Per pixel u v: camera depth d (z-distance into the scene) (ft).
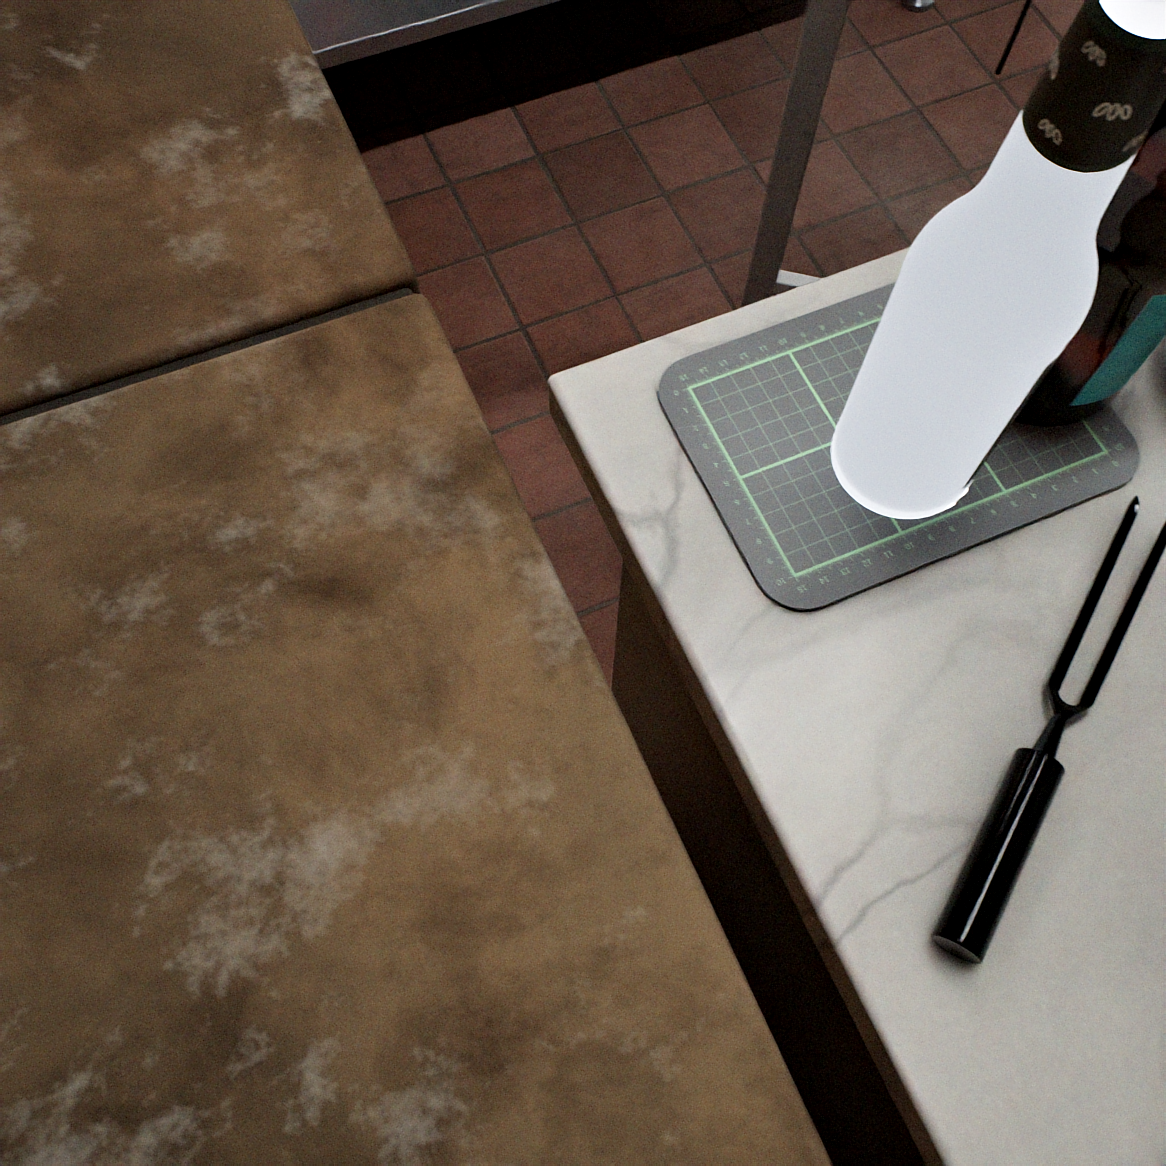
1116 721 1.339
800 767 1.310
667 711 1.951
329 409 0.746
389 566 0.696
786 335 1.573
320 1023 0.580
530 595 0.688
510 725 0.651
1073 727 1.335
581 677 0.665
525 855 0.618
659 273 5.387
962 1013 1.195
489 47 6.050
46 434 0.735
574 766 0.641
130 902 0.606
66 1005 0.583
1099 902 1.247
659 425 1.517
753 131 5.804
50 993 0.586
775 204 2.948
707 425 1.506
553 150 5.739
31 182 0.828
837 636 1.383
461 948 0.597
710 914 0.608
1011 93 5.932
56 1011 0.582
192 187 0.828
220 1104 0.564
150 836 0.621
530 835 0.623
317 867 0.615
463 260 5.418
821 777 1.305
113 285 0.788
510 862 0.617
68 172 0.833
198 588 0.688
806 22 2.451
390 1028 0.579
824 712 1.340
